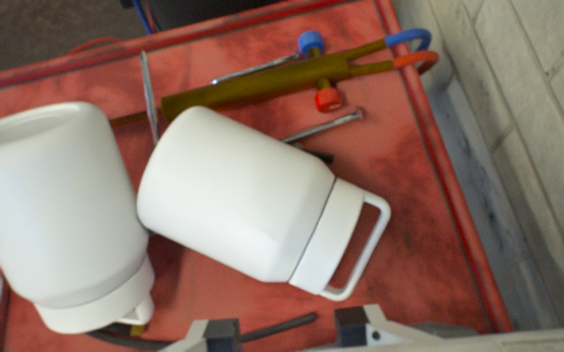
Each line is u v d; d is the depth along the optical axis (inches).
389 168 16.58
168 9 25.26
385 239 15.78
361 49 17.40
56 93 18.95
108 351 15.46
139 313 14.22
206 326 6.00
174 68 18.80
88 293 12.82
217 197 12.48
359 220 16.08
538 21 14.77
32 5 60.57
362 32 18.51
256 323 15.30
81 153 11.79
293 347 14.95
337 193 13.17
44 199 11.47
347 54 17.40
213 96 17.08
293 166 13.00
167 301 15.80
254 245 12.62
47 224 11.69
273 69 17.23
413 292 15.14
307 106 17.68
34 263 12.07
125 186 13.30
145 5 58.82
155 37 18.80
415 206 16.05
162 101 17.18
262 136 13.74
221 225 12.61
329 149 17.03
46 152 11.19
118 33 57.81
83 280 12.52
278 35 18.84
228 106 17.36
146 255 14.76
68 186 11.67
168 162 12.56
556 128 15.21
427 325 13.22
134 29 57.77
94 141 12.13
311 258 12.73
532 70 15.77
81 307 13.09
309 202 12.62
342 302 15.25
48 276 12.24
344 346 5.68
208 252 13.45
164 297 15.86
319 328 15.06
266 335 14.90
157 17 27.29
